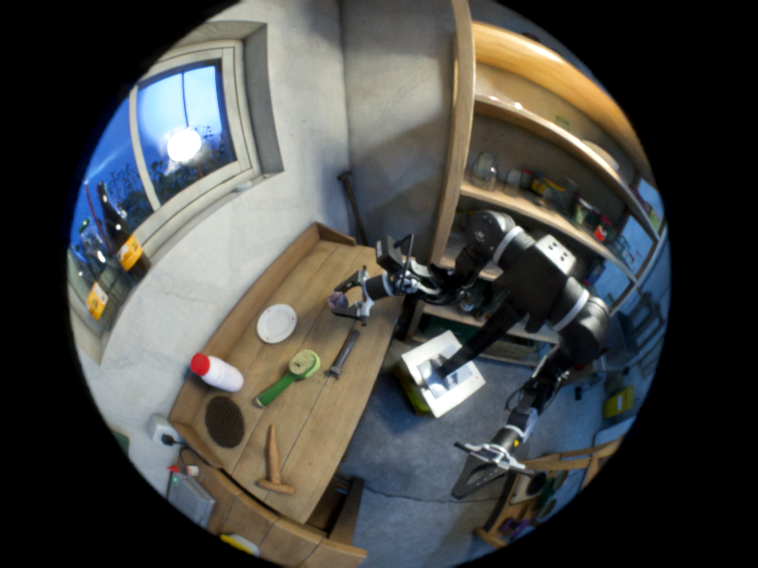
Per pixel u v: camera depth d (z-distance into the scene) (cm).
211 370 27.3
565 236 61.5
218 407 30.3
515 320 31.1
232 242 41.1
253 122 38.3
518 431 15.9
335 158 75.1
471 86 23.5
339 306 44.3
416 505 46.8
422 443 82.0
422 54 34.4
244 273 47.5
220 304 40.7
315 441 28.8
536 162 48.8
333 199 85.5
